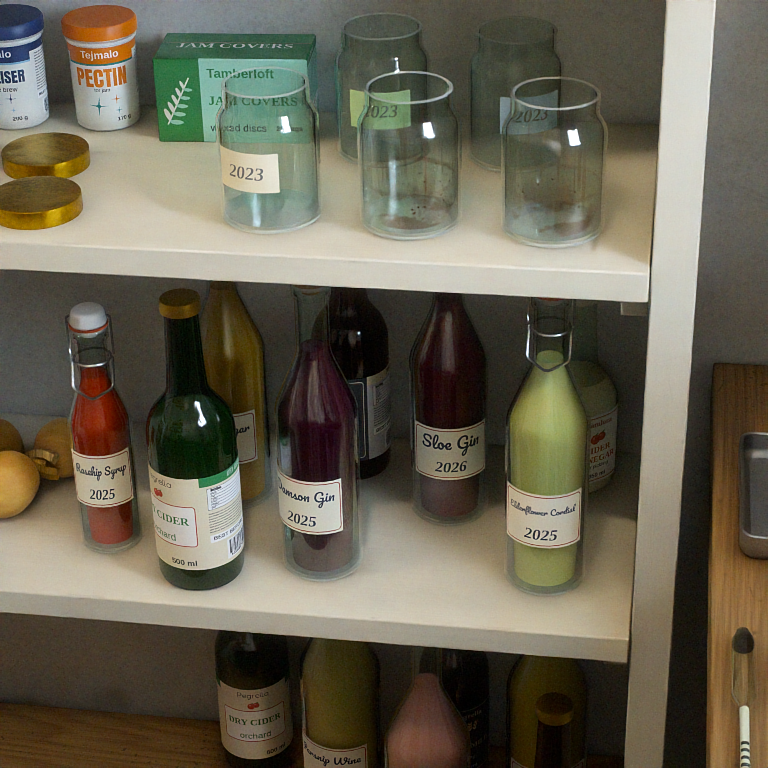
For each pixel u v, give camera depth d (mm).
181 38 1532
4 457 1603
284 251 1345
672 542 1420
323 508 1495
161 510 1496
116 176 1469
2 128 1556
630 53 1520
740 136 1540
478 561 1555
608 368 1665
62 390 1770
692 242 1295
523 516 1476
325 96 1580
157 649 1910
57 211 1386
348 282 1342
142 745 1906
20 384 1774
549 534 1476
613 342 1651
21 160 1466
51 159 1466
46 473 1628
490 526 1600
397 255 1335
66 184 1423
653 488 1399
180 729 1926
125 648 1917
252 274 1351
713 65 1514
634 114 1542
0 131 1556
